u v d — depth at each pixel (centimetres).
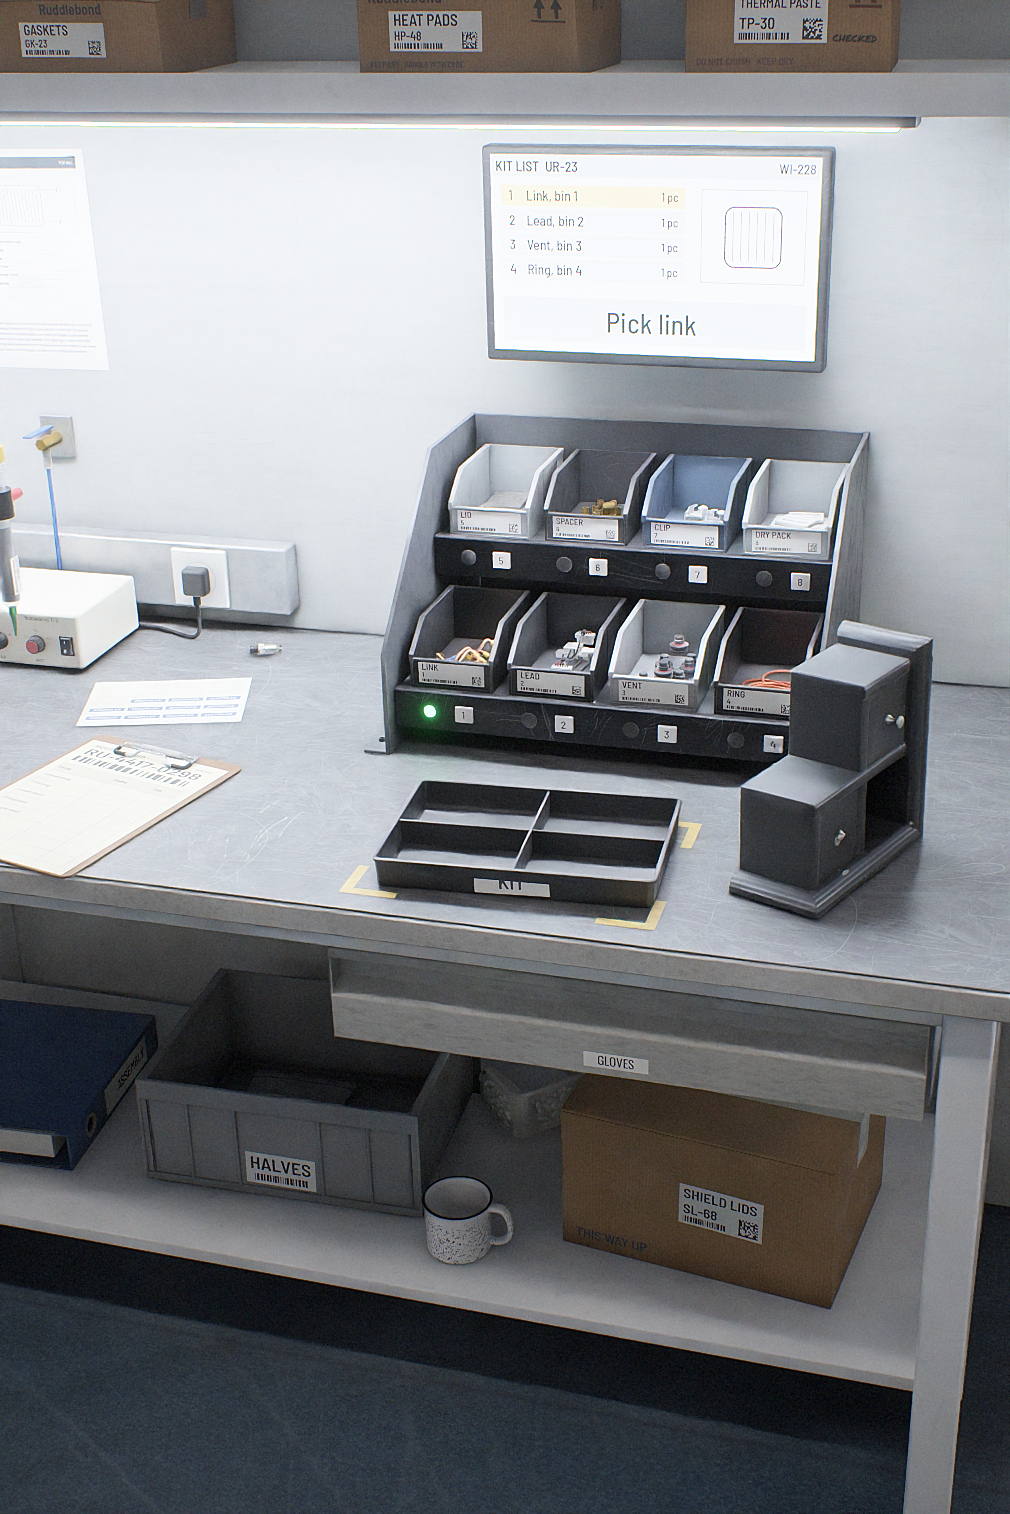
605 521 234.9
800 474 242.1
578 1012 200.1
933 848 206.4
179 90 218.5
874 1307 236.9
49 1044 285.2
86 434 270.9
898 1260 244.8
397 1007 204.8
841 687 194.8
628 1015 198.8
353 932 197.8
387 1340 261.1
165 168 251.4
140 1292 271.3
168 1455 242.7
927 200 225.7
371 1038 207.5
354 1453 242.2
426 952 200.5
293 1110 251.9
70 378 268.0
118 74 219.8
